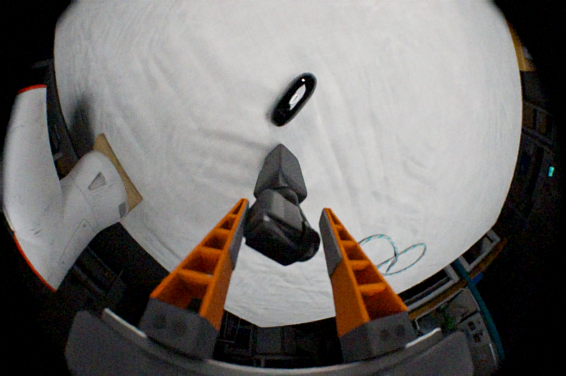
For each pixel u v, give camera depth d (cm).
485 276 161.5
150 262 172.2
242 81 14.9
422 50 11.1
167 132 17.2
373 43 12.0
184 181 20.8
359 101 15.8
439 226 27.2
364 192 22.0
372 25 10.7
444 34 8.3
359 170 20.3
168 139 17.7
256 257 29.0
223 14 10.4
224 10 10.1
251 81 14.9
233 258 6.4
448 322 51.7
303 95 12.1
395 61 12.8
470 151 17.6
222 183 21.1
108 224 17.4
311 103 16.2
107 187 15.9
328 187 21.6
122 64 11.1
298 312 46.1
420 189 21.9
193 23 10.5
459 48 8.6
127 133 16.5
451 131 16.3
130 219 25.1
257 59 13.7
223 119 16.9
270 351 186.2
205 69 13.8
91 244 178.5
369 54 12.8
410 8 7.8
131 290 274.5
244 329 248.1
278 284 34.6
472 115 14.0
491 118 12.9
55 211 6.2
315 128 17.6
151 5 7.2
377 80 14.4
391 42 11.5
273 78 14.8
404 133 17.4
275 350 185.7
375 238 26.2
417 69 12.7
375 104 15.9
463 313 52.7
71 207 9.3
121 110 14.6
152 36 10.2
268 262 29.9
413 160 19.3
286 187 10.9
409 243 29.1
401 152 18.8
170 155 18.8
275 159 13.9
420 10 7.4
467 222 28.1
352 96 15.6
